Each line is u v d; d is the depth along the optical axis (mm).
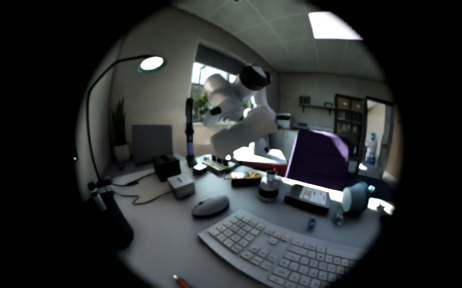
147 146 566
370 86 1156
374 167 2011
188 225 204
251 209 282
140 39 410
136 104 672
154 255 99
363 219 141
